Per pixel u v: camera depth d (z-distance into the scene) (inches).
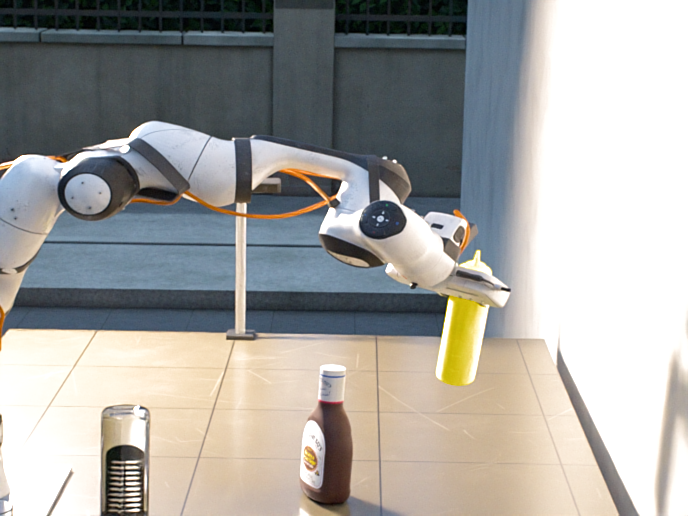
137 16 406.25
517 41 201.41
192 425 130.97
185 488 116.73
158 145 105.77
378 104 406.49
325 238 106.87
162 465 121.47
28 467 119.52
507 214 209.04
